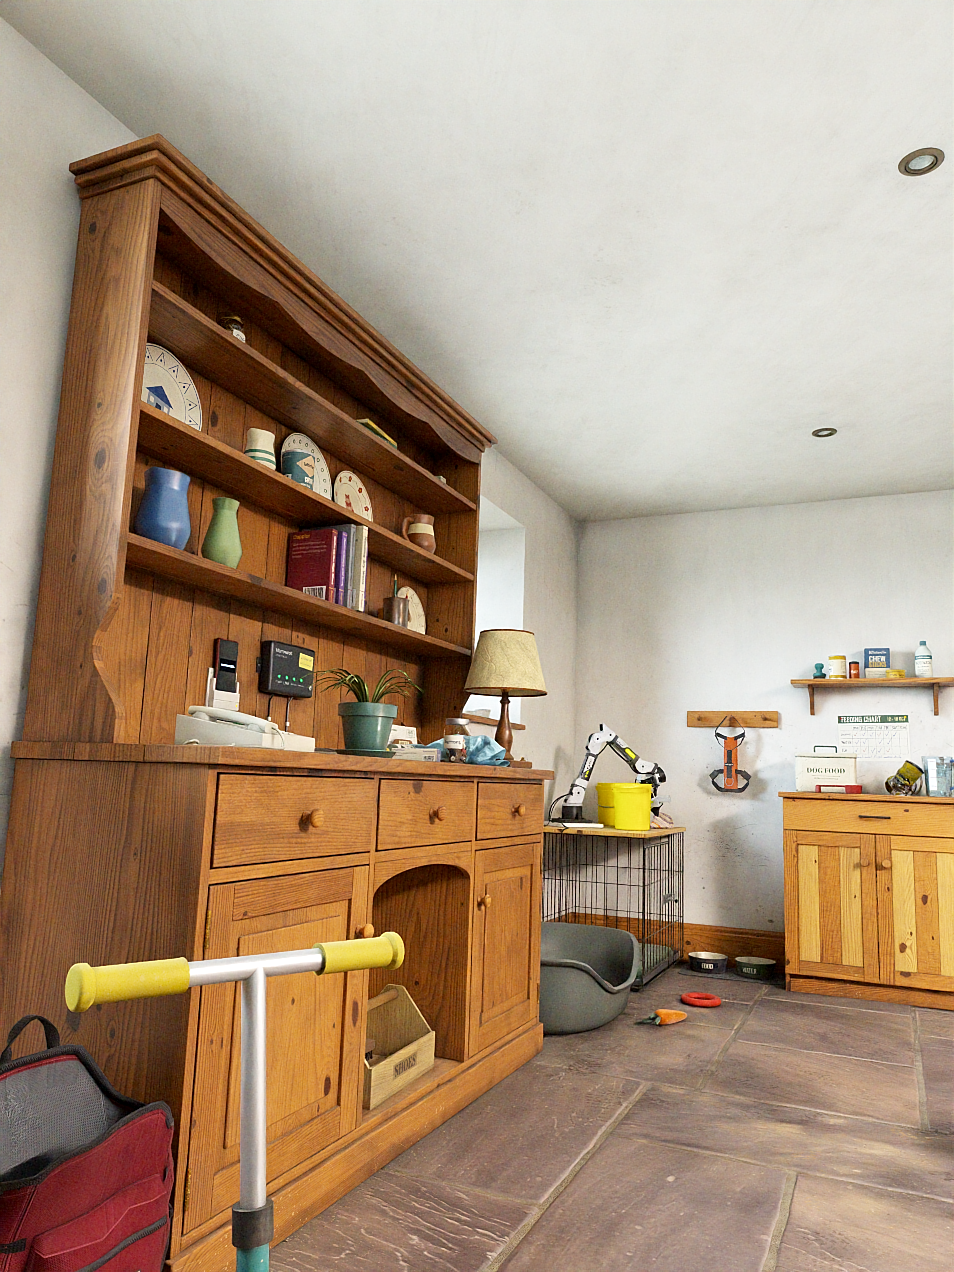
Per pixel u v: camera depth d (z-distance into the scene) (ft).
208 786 4.860
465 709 13.612
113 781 5.133
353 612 7.859
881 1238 5.550
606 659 15.487
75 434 5.752
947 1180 6.434
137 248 5.779
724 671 14.638
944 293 8.359
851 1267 5.205
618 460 12.939
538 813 9.349
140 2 5.498
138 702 6.343
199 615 6.935
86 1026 4.943
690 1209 5.850
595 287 8.466
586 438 12.160
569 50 5.744
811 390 10.470
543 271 8.232
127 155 5.811
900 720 13.458
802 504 14.533
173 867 4.864
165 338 6.459
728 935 13.938
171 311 6.077
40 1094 4.273
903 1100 8.088
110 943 4.962
